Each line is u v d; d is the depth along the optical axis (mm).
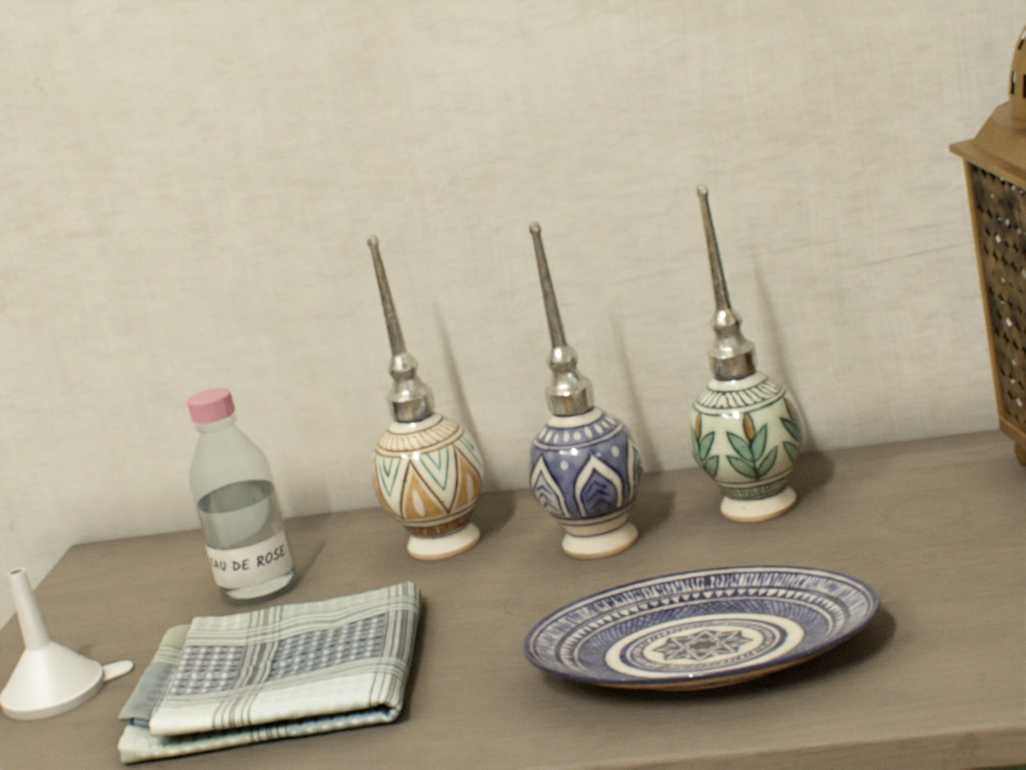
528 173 1506
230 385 1605
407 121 1507
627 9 1453
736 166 1481
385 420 1595
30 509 1672
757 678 1237
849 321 1509
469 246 1534
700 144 1479
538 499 1436
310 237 1551
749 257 1503
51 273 1594
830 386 1529
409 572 1484
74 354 1616
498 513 1553
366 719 1271
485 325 1554
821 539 1399
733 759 1167
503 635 1359
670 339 1535
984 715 1146
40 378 1628
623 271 1522
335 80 1504
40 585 1601
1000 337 1406
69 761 1315
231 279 1573
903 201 1471
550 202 1512
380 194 1530
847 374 1524
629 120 1481
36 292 1602
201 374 1605
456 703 1283
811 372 1527
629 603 1321
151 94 1530
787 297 1510
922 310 1498
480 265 1538
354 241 1546
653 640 1287
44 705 1380
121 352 1609
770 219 1491
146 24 1511
